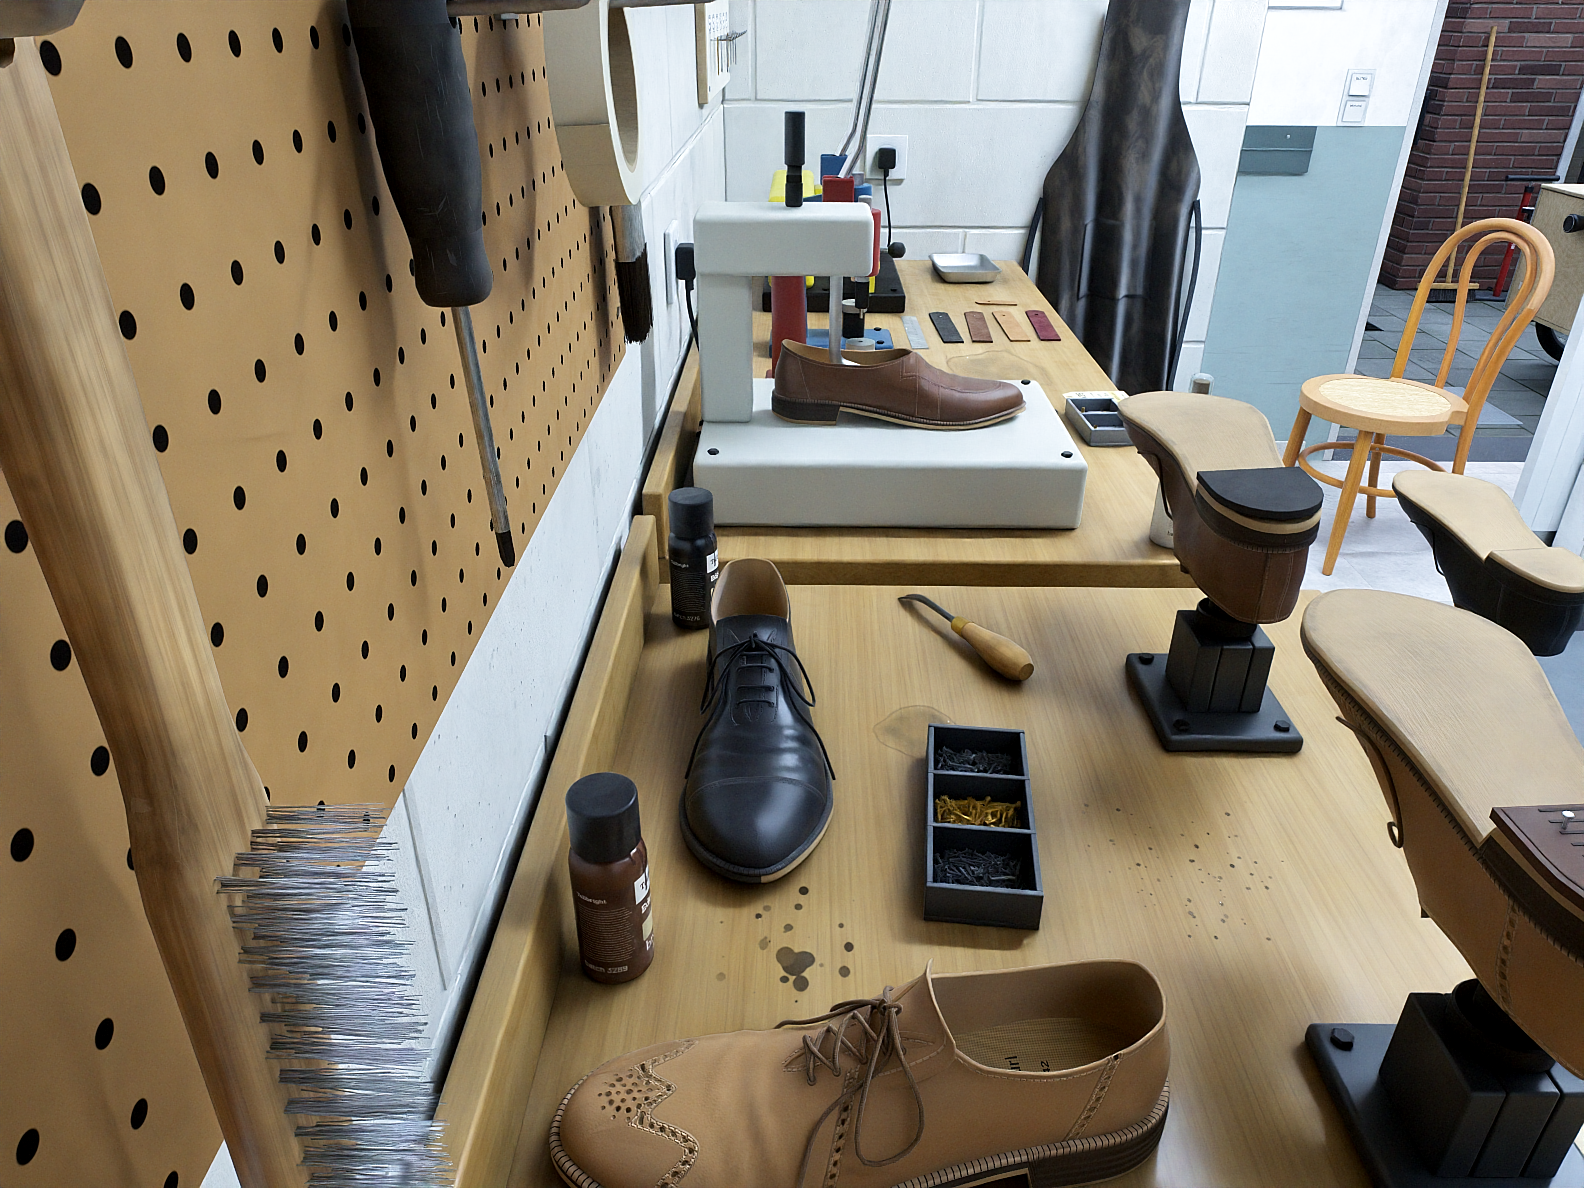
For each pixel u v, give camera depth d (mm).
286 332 303
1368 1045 560
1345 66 3180
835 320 1164
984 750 786
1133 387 2423
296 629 311
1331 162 3305
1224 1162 518
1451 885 478
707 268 1102
